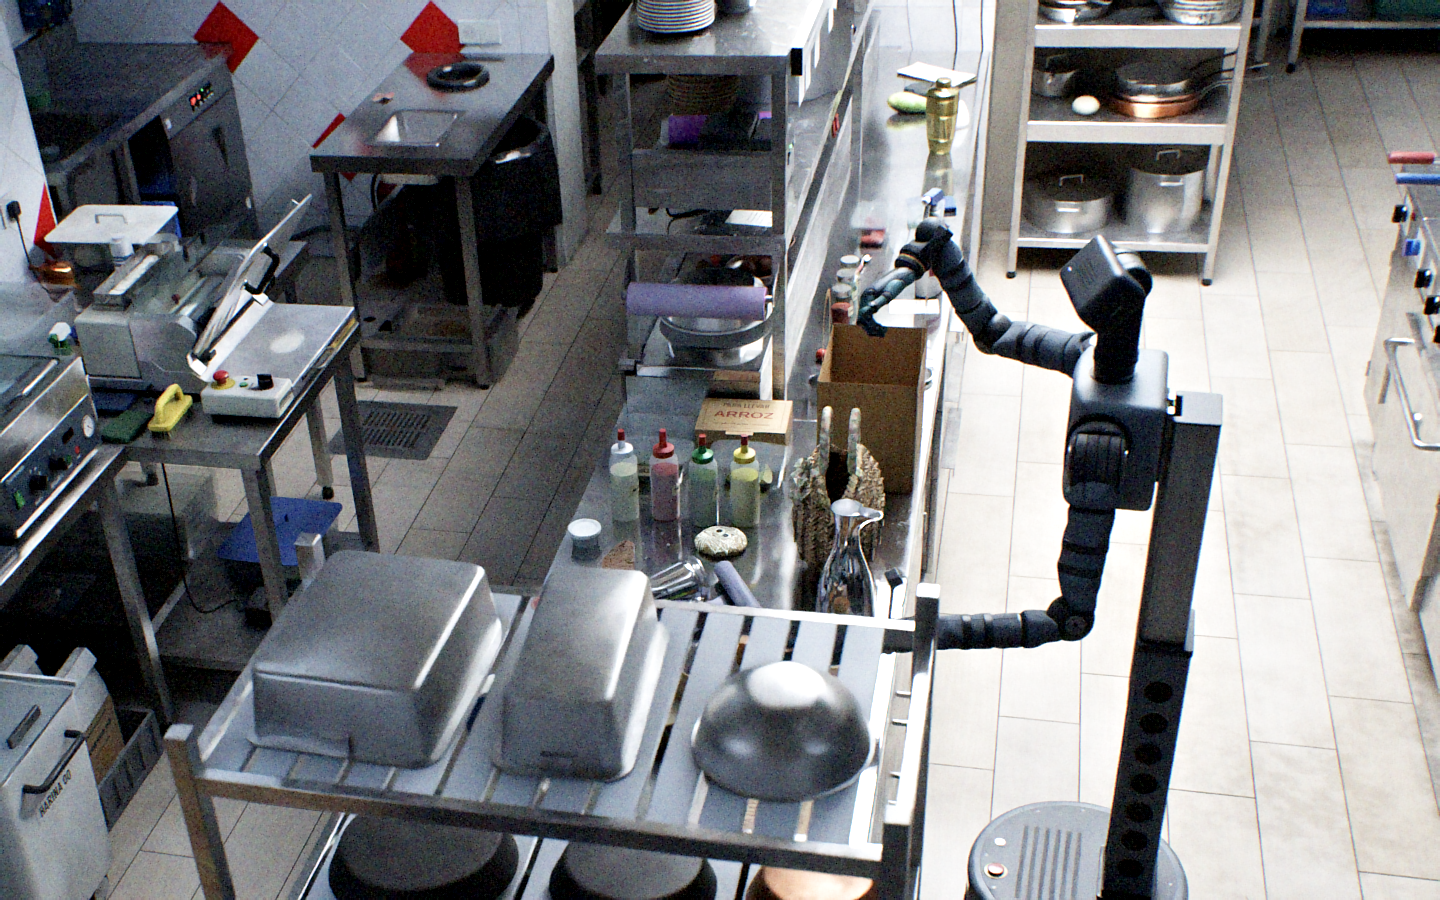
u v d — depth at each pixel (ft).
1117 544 16.120
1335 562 15.627
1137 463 9.454
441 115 19.222
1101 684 14.435
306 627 7.056
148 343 13.705
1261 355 18.930
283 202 22.821
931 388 12.922
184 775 6.829
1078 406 9.417
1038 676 14.585
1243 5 19.313
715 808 6.457
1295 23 25.725
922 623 7.218
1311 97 25.268
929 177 16.320
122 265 14.260
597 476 12.221
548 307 21.280
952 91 16.415
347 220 22.731
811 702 6.493
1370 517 16.187
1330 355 18.815
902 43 19.607
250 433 13.332
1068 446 9.519
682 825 6.395
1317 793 13.161
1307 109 24.885
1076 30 19.145
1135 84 19.635
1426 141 23.578
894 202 15.887
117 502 13.486
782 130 11.484
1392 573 15.424
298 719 6.870
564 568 7.274
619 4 27.864
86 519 16.603
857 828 9.053
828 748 6.442
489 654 7.339
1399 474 14.741
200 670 15.542
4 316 15.487
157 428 13.289
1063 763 13.656
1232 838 12.831
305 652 6.912
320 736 6.842
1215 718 13.969
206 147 21.489
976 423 18.165
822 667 7.119
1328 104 24.987
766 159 11.626
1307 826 12.877
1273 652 14.618
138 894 13.200
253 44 21.641
